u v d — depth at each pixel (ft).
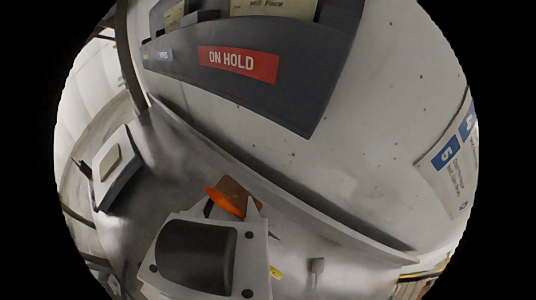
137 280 0.338
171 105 1.576
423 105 0.198
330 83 0.249
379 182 0.526
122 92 7.031
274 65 0.291
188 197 1.034
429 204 0.304
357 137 0.478
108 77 4.333
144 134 1.376
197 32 0.306
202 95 0.931
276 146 0.845
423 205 0.346
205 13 0.291
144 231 0.726
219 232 0.193
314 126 0.359
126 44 0.712
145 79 1.767
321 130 0.573
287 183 1.092
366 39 0.217
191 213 0.347
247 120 0.833
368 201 0.657
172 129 1.477
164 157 1.227
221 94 0.487
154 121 1.539
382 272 0.612
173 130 1.469
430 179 0.265
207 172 1.207
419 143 0.276
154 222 0.814
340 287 0.620
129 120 5.396
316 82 0.267
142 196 0.919
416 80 0.175
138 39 0.866
